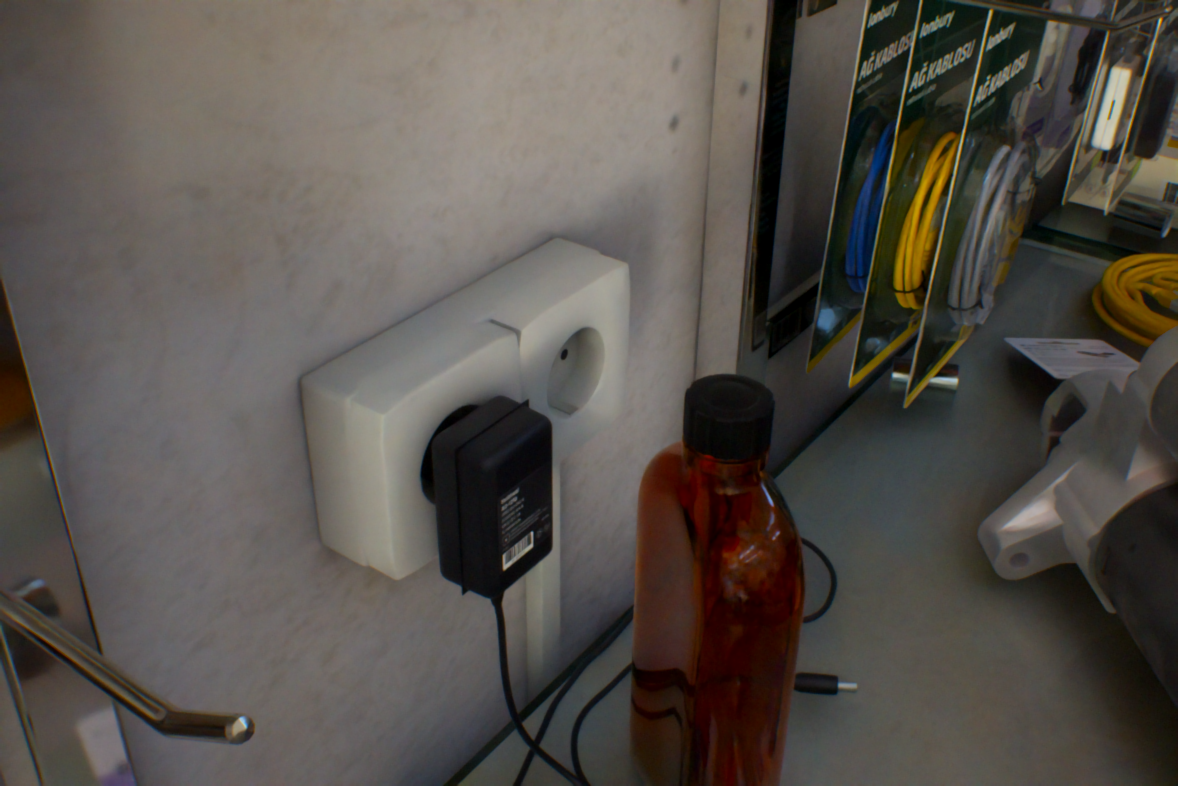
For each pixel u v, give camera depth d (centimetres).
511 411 46.5
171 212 38.3
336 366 45.7
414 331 48.0
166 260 38.7
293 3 39.5
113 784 40.0
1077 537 64.5
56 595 35.6
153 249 38.2
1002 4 59.3
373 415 43.5
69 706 37.4
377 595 53.5
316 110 41.8
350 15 41.6
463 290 51.0
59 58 33.6
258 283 42.1
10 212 33.9
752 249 65.9
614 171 58.0
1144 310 90.1
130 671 43.1
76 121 34.7
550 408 54.3
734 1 60.0
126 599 41.9
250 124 39.7
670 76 59.3
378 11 42.6
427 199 47.8
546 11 50.1
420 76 45.3
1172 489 61.0
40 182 34.4
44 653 36.0
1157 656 57.7
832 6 71.1
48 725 37.0
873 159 71.0
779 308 74.3
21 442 33.1
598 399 55.2
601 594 71.3
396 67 44.2
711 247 67.1
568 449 54.5
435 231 48.8
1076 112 95.1
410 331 48.0
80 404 37.8
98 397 38.3
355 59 42.4
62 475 38.1
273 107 40.2
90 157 35.4
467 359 46.3
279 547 47.4
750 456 43.2
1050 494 66.7
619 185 58.8
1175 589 57.2
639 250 62.2
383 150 45.0
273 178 41.2
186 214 38.8
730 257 66.6
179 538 43.0
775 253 75.7
